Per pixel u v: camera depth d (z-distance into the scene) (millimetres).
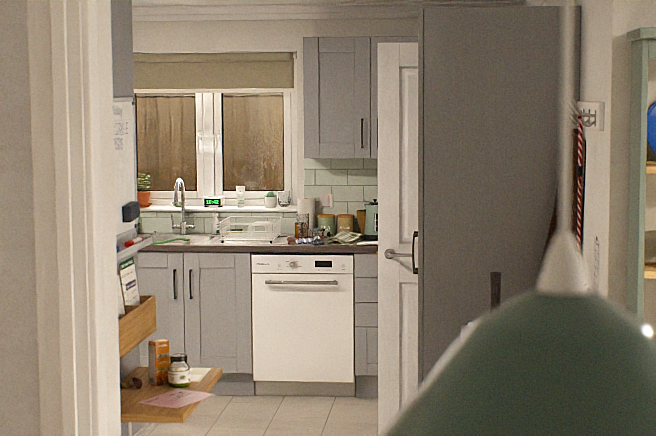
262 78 7661
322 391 7235
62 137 2664
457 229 4634
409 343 6033
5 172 2852
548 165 4576
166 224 7736
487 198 4611
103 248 2835
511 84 4559
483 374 812
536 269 4620
